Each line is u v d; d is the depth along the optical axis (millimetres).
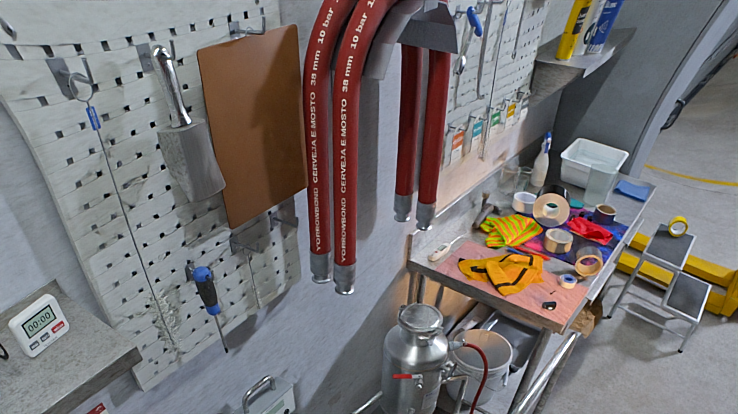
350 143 939
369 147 1257
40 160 617
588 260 1744
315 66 868
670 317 2927
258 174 907
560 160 2312
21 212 658
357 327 1708
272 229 1088
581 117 2227
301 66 933
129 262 827
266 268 1123
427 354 1423
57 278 762
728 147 4568
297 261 1203
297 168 980
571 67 1752
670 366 2654
